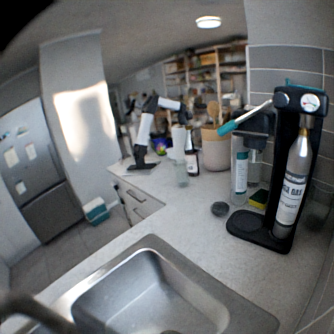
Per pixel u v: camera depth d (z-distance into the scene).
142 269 0.575
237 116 0.356
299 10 0.255
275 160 0.415
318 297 0.287
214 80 3.228
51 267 1.474
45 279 1.335
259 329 0.323
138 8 0.859
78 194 1.880
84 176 1.865
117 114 7.152
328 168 0.559
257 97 0.609
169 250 0.535
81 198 1.931
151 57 3.190
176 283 0.551
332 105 0.427
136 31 1.476
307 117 0.288
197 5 0.989
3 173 1.012
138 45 2.107
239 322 0.344
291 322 0.323
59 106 1.273
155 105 0.904
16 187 1.201
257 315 0.352
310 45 0.340
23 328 0.260
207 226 0.612
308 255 0.468
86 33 0.973
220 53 2.760
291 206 0.419
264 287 0.411
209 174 0.926
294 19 0.300
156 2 0.816
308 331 0.214
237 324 0.341
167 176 0.948
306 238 0.522
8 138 0.934
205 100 3.800
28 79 1.074
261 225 0.555
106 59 2.370
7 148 0.966
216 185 0.829
